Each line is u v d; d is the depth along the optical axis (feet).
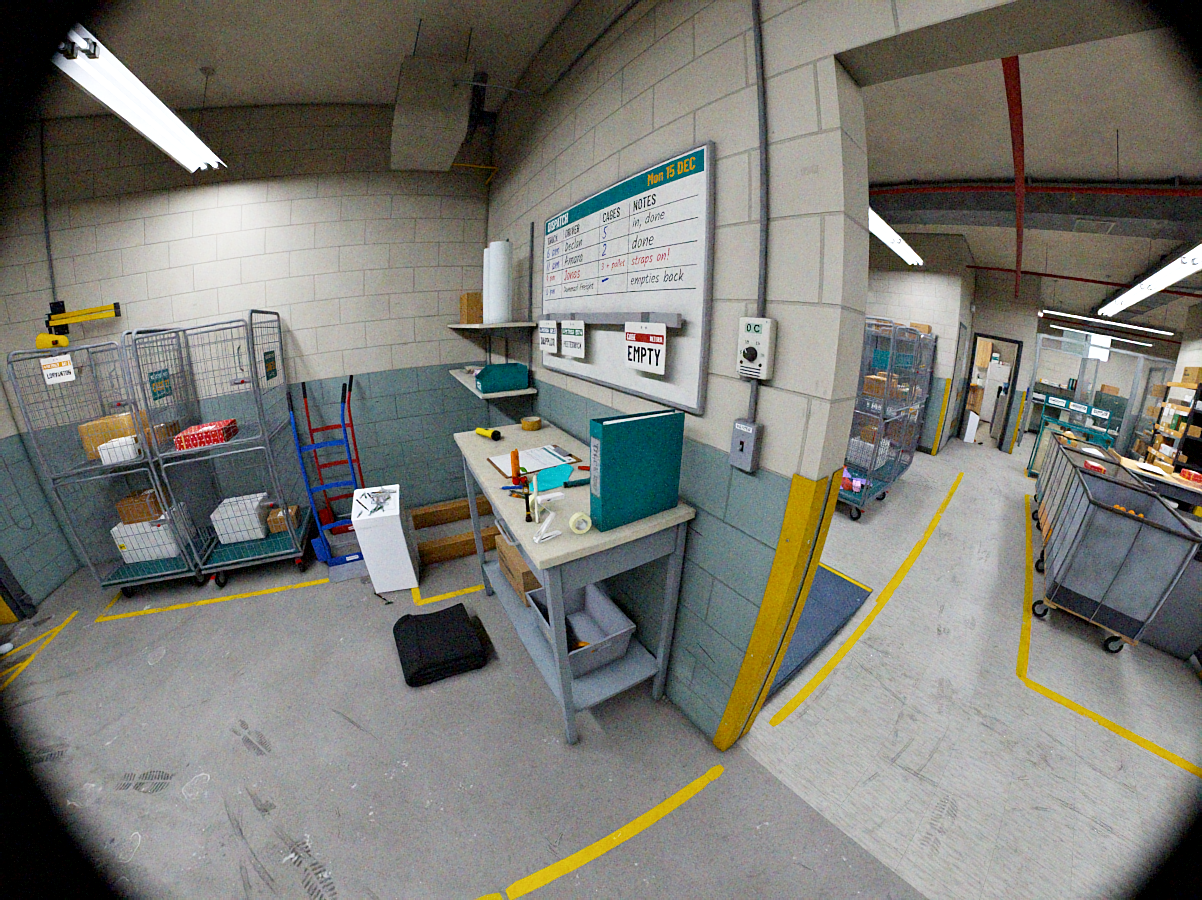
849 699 4.252
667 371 3.649
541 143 5.476
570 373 5.391
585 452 5.080
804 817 2.687
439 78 4.188
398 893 1.668
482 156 7.946
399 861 1.979
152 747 1.777
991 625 4.918
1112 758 1.733
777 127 2.130
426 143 4.994
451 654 4.672
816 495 2.575
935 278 13.484
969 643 4.677
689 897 1.986
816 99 1.801
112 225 3.041
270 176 5.091
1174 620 2.518
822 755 3.458
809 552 2.880
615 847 2.545
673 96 2.858
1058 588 4.233
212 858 1.195
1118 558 3.225
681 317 3.218
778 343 2.630
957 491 11.139
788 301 2.483
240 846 1.435
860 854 2.094
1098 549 3.576
